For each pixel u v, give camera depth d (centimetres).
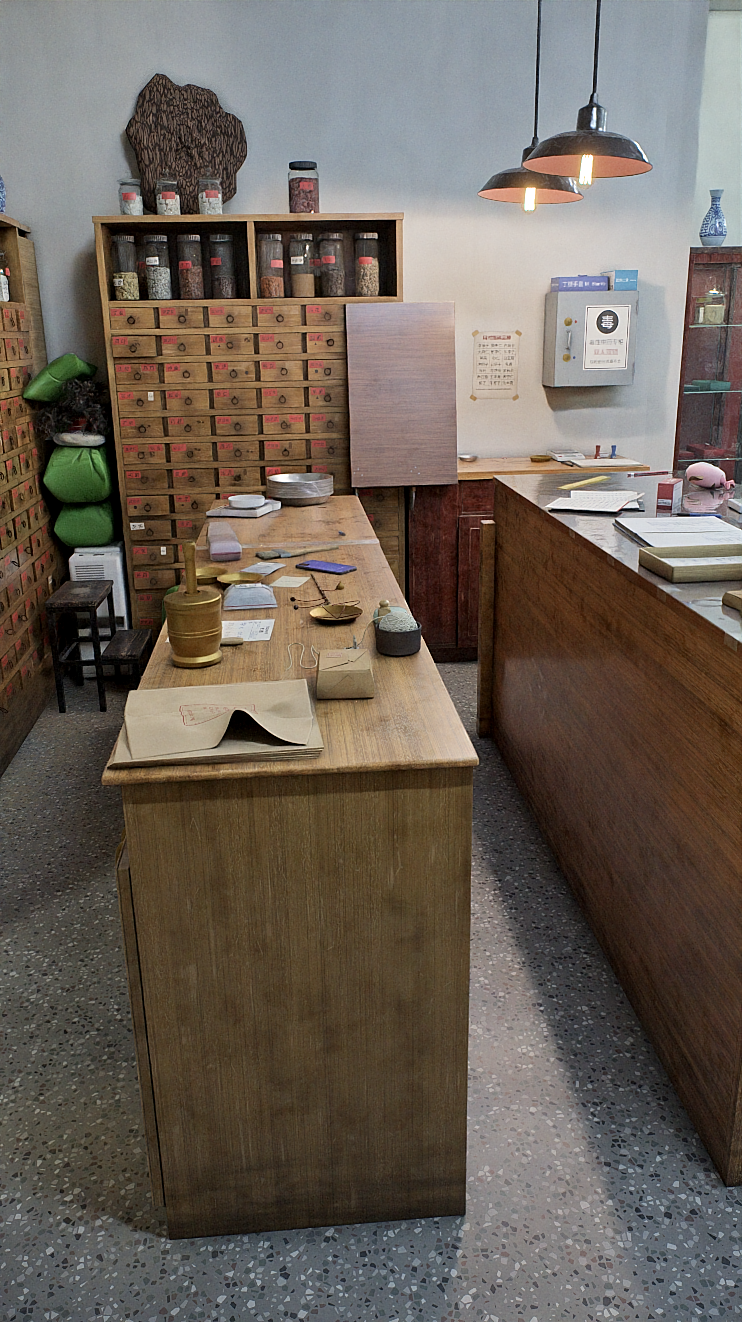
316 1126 160.0
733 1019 166.9
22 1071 203.7
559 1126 187.0
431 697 164.0
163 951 147.4
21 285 396.6
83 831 302.4
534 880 270.7
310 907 147.2
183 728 148.1
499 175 343.3
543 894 263.9
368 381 401.4
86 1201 172.8
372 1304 153.5
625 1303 152.9
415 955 151.4
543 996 223.6
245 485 417.9
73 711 399.9
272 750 141.0
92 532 423.7
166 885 144.0
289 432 412.1
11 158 407.5
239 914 146.5
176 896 144.7
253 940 148.1
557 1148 182.0
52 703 409.1
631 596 208.1
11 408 369.8
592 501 281.1
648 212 434.8
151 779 137.3
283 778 140.2
